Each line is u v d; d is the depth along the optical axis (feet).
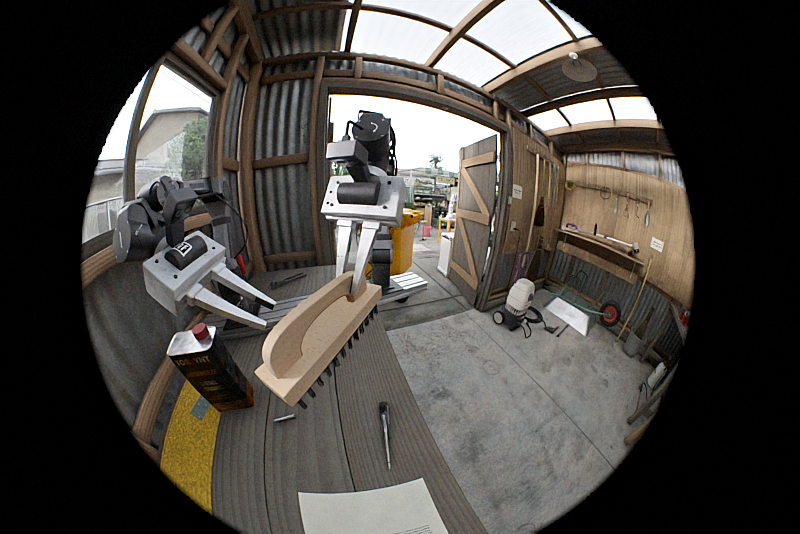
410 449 0.639
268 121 2.266
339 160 0.634
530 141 3.775
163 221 0.388
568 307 4.583
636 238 1.994
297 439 0.625
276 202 3.010
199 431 0.336
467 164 5.678
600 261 3.905
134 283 0.400
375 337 1.566
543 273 7.127
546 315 5.125
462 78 2.779
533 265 5.575
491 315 5.597
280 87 2.001
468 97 3.089
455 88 2.904
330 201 0.883
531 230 4.823
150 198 0.268
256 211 2.923
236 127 1.856
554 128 3.742
